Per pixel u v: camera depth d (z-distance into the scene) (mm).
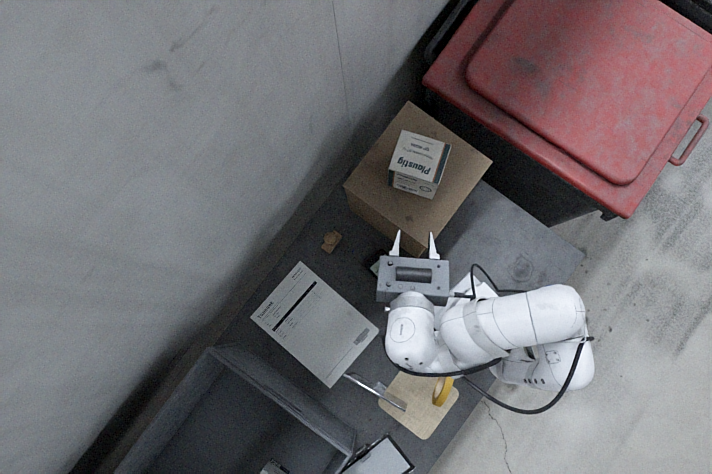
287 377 1113
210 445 1095
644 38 1046
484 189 1149
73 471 1013
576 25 1048
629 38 1046
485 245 1138
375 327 1121
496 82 1037
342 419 1093
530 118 1031
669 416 1895
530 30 1047
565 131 1029
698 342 1918
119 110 466
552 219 1363
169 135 559
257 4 543
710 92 1063
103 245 586
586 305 1928
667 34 1047
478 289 1037
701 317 1926
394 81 1195
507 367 793
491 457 1881
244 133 709
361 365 1115
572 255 1137
